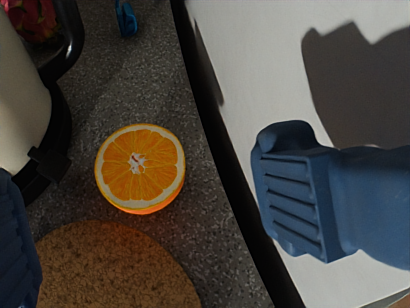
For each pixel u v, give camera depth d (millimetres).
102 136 284
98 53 352
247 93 229
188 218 258
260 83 198
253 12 184
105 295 185
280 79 167
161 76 354
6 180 56
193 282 223
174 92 343
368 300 133
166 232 244
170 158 248
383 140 101
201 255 240
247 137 258
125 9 367
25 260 52
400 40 85
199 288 221
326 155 70
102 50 357
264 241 304
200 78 442
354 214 64
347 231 67
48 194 227
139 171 232
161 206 226
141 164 237
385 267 115
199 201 272
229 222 266
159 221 249
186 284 213
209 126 458
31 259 55
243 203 353
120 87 329
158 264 217
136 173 230
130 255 214
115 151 237
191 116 329
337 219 69
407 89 87
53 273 179
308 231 70
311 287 206
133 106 317
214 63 322
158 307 194
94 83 322
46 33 320
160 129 263
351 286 146
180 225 252
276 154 83
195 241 247
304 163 69
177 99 338
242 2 199
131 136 250
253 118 229
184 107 334
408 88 87
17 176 200
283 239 89
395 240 53
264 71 187
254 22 186
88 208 234
